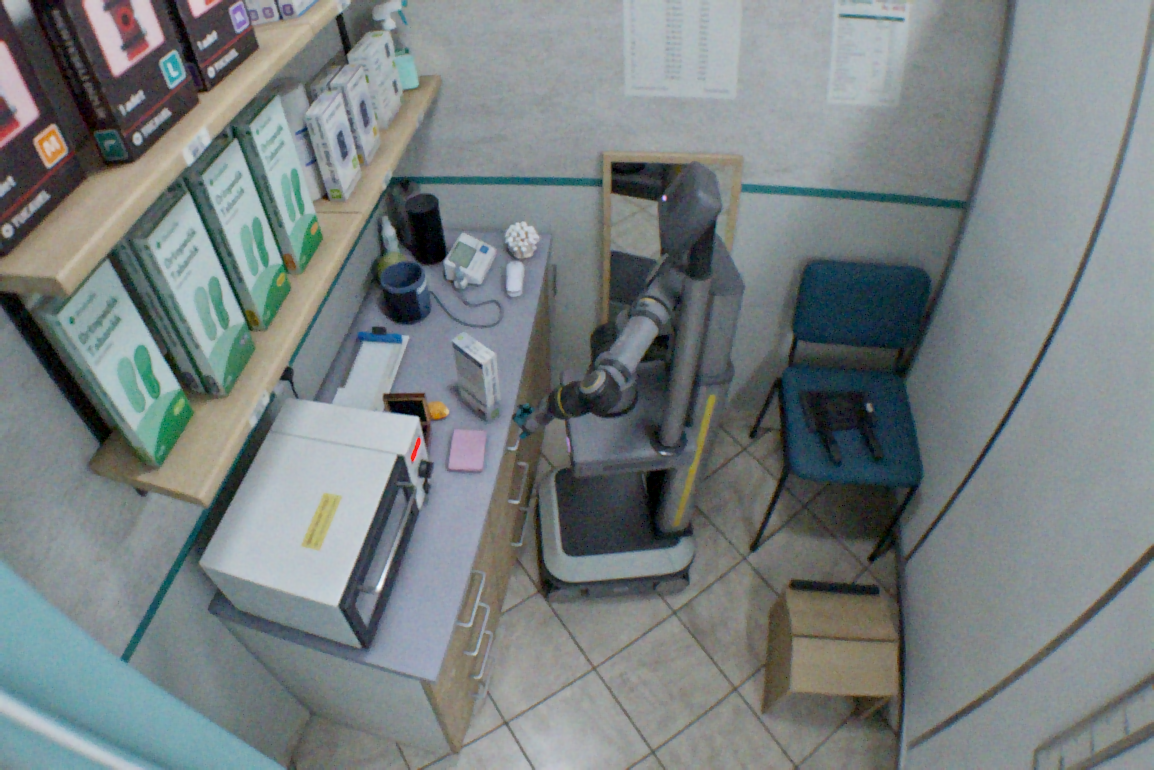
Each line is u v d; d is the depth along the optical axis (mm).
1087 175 682
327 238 1286
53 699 477
